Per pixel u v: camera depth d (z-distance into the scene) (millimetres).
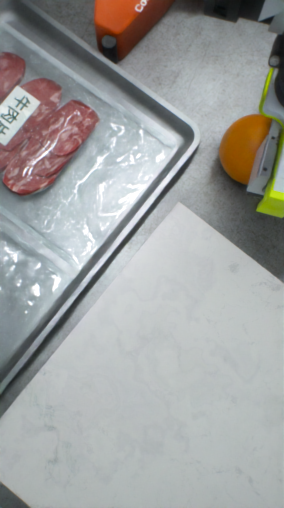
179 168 371
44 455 369
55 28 385
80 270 383
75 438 370
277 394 374
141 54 404
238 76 401
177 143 393
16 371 355
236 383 374
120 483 367
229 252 385
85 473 368
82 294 383
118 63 403
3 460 369
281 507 365
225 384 374
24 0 385
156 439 370
